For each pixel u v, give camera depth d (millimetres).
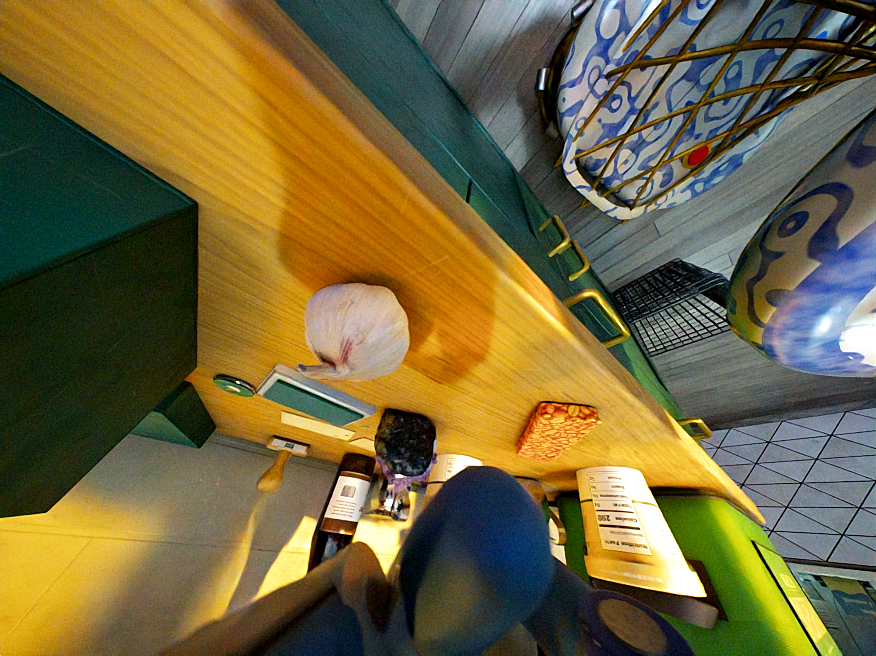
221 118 70
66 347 79
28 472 100
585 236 902
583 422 168
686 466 254
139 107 70
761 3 366
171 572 319
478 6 540
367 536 483
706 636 249
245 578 358
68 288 68
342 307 86
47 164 66
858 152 155
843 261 161
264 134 71
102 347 93
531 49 578
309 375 86
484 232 105
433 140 214
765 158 678
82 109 72
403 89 228
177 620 307
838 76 321
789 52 319
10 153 62
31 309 63
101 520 304
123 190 76
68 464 123
